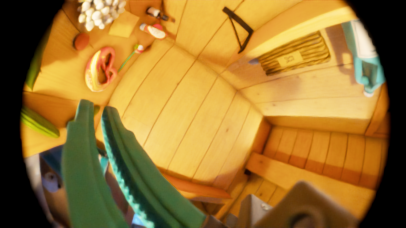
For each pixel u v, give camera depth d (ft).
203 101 1.870
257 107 2.346
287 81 1.155
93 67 0.513
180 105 1.705
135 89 1.388
